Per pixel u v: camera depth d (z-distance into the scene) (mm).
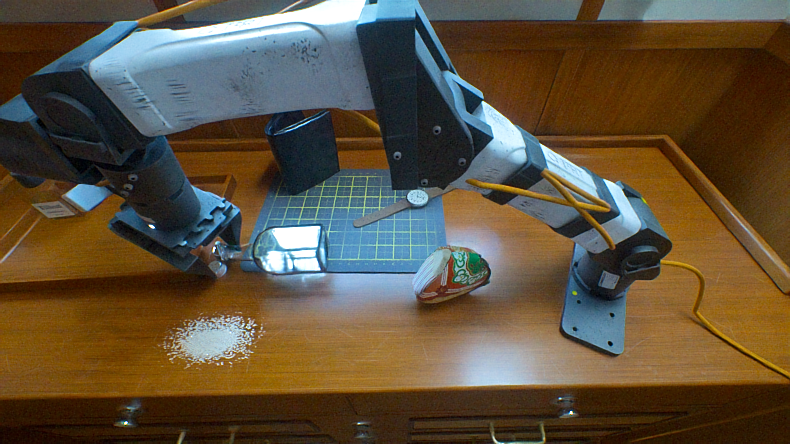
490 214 526
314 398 419
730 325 407
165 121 232
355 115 266
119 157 250
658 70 551
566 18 487
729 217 505
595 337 386
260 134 634
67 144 231
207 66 207
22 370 370
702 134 630
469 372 370
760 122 528
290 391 357
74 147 233
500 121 266
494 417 542
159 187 301
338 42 186
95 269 451
